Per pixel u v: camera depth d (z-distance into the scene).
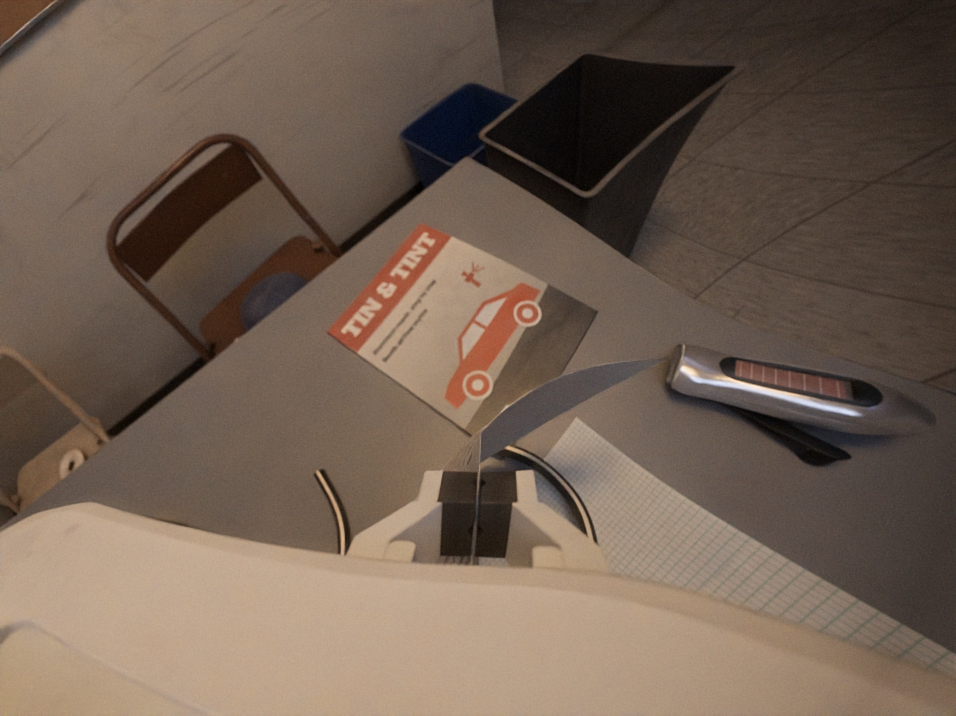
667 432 0.330
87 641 0.059
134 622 0.063
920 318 0.774
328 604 0.062
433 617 0.054
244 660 0.053
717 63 0.650
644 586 0.050
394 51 1.104
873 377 0.297
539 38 1.716
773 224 0.938
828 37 1.132
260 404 0.571
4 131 0.816
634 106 0.794
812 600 0.259
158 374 1.495
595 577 0.053
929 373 0.736
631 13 1.531
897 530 0.263
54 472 1.076
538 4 1.852
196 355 1.521
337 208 1.392
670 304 0.379
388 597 0.061
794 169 0.983
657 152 0.702
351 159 1.292
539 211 0.515
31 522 0.092
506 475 0.100
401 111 1.254
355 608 0.060
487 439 0.278
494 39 1.209
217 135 0.898
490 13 1.136
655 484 0.316
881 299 0.803
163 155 1.031
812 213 0.919
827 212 0.909
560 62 1.579
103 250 1.117
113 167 0.992
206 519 0.520
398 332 0.527
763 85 1.133
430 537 0.095
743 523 0.283
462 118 1.304
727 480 0.297
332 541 0.441
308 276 1.020
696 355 0.319
